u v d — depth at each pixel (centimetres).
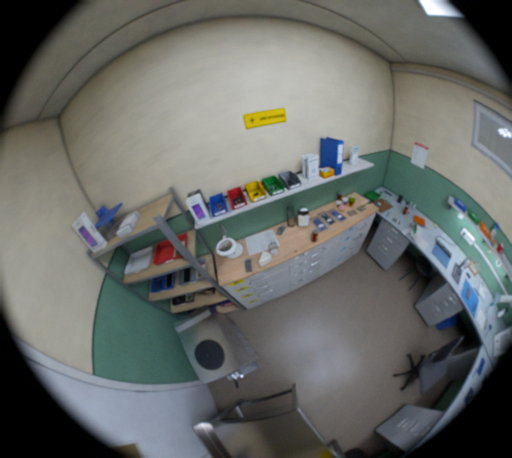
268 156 97.9
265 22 36.9
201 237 114.7
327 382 68.5
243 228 127.4
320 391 61.2
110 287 56.7
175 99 56.2
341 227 120.3
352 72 71.2
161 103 53.9
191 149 77.1
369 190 170.8
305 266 132.7
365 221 132.6
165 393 29.9
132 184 71.3
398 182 147.1
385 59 59.0
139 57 27.3
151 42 23.7
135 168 67.3
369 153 131.0
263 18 34.1
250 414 29.5
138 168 68.3
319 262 140.7
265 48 51.6
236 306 152.9
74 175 39.7
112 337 32.7
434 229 93.0
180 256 84.5
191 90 56.7
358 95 86.3
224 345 77.1
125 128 50.9
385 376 43.1
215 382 81.6
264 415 26.6
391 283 133.9
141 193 77.4
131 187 71.9
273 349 115.0
